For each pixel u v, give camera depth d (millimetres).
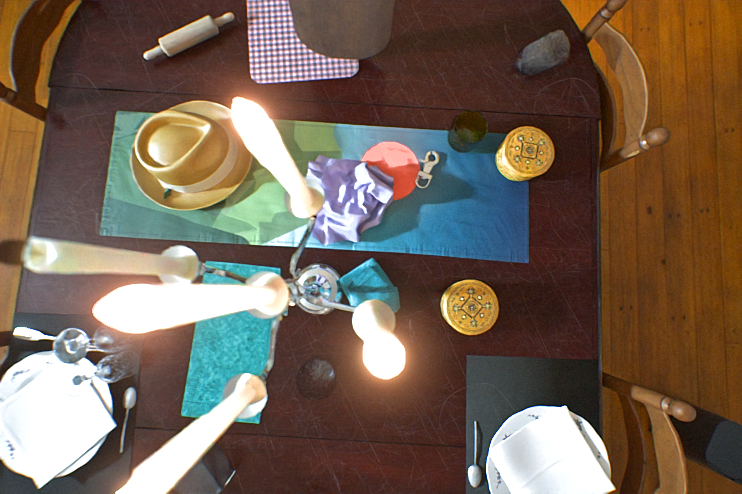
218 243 866
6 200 1643
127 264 339
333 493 808
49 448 793
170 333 843
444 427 825
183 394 828
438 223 874
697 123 1706
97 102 902
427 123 902
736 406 1569
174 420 822
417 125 901
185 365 835
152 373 833
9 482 803
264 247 866
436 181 885
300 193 401
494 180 887
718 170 1682
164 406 825
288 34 921
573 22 934
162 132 787
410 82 913
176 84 908
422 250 867
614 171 1678
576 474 795
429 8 936
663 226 1652
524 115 906
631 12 1765
